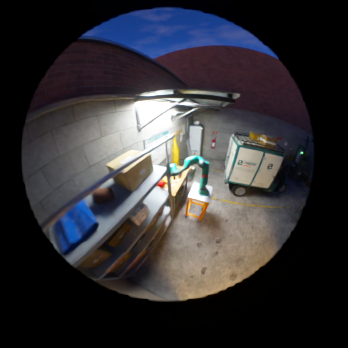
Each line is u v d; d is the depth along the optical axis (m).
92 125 0.624
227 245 0.944
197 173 3.228
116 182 0.781
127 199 0.624
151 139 1.448
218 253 0.855
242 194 1.877
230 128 3.101
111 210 0.515
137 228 0.736
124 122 0.948
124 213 0.511
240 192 1.904
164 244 1.217
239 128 2.892
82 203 0.441
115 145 0.901
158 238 1.216
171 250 1.093
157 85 1.522
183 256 0.957
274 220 0.821
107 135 0.791
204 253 0.938
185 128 2.990
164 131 1.770
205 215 1.731
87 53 0.301
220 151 3.727
